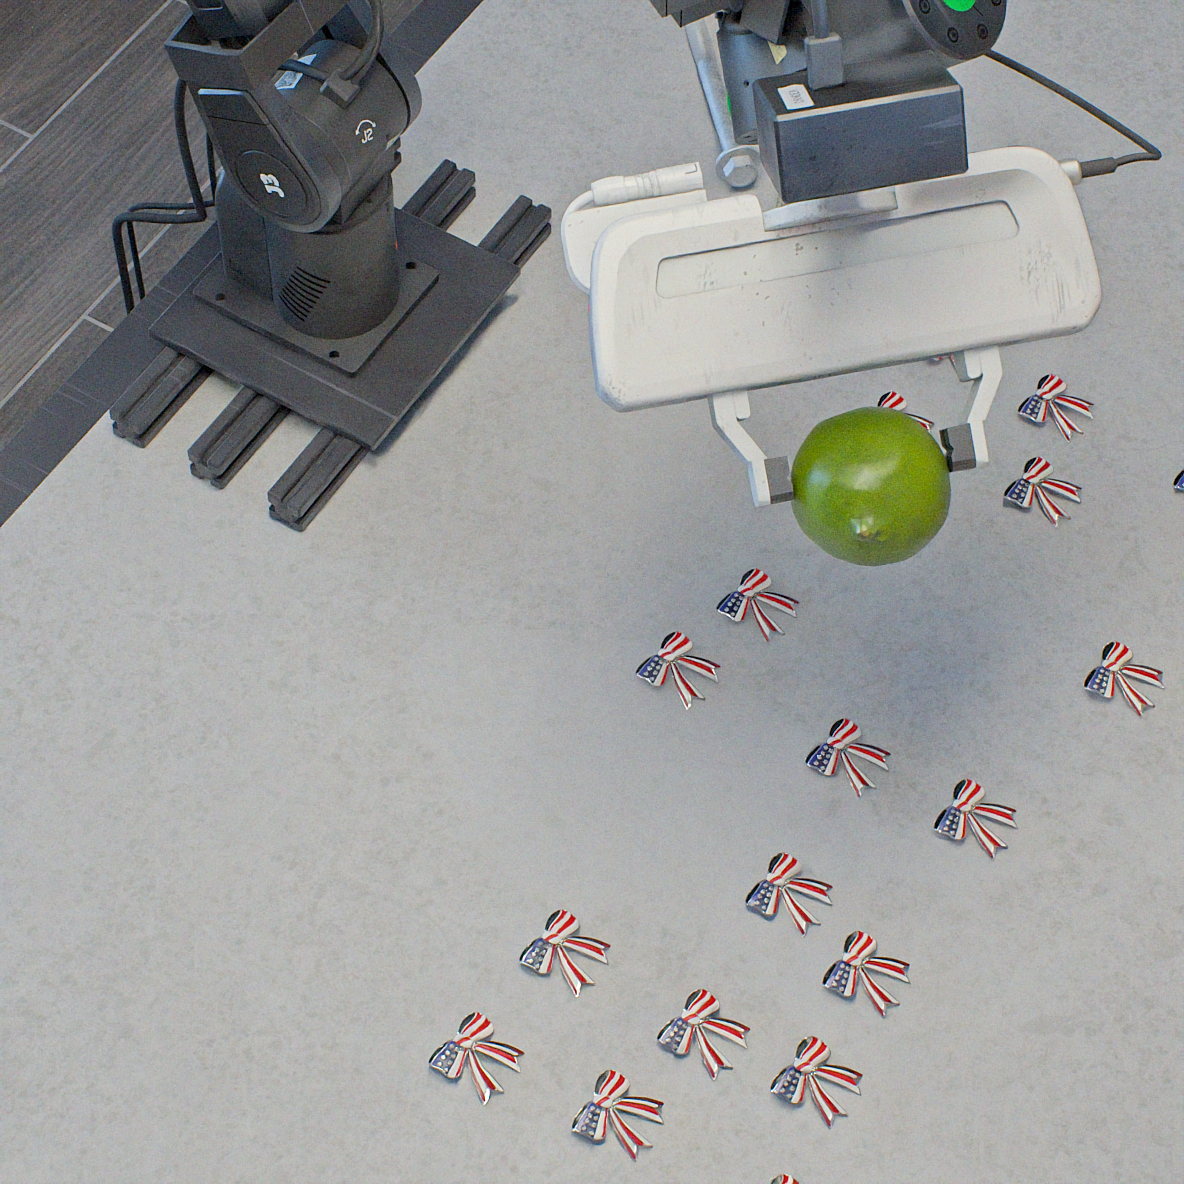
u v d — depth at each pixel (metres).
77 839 1.185
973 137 1.448
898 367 1.354
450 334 1.324
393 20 2.569
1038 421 1.329
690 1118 1.117
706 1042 1.132
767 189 1.422
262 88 1.170
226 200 1.284
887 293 1.013
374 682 1.237
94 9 2.566
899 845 1.195
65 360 2.317
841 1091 1.126
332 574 1.271
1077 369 1.357
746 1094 1.124
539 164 1.427
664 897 1.177
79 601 1.258
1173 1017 1.151
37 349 2.323
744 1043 1.135
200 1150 1.103
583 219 1.022
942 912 1.177
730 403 1.018
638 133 1.443
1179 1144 1.117
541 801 1.203
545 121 1.446
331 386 1.303
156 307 1.366
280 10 1.174
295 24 1.173
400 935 1.162
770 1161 1.108
